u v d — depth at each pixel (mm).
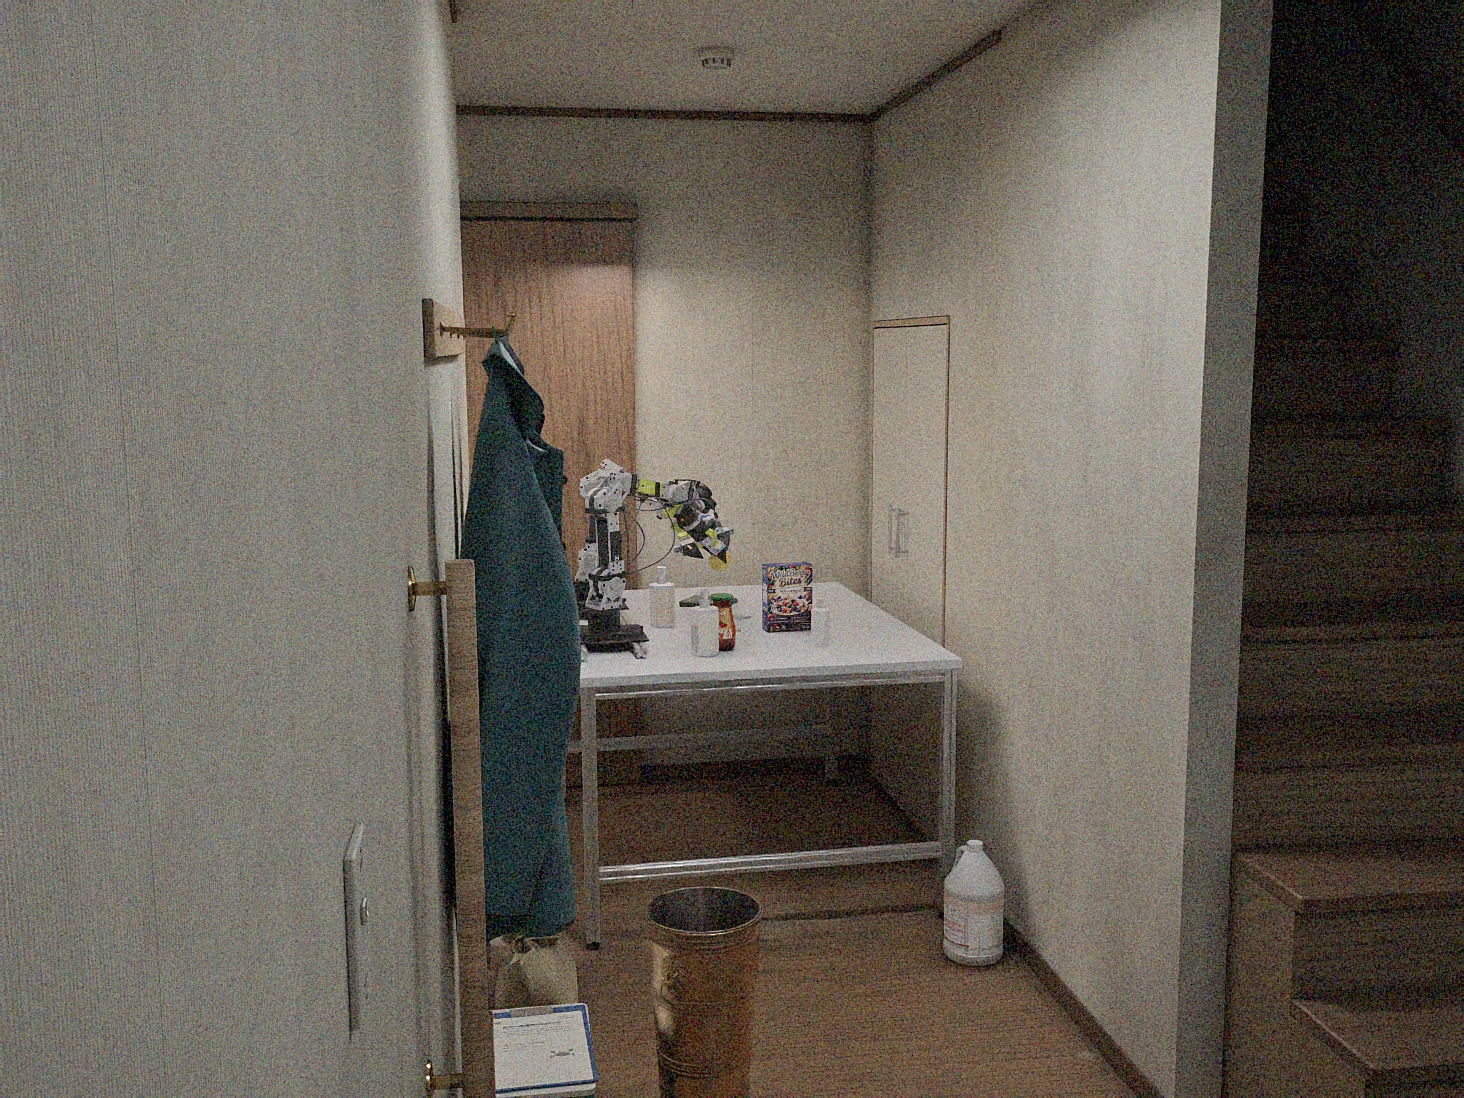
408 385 1619
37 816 352
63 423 380
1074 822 3318
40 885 353
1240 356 2647
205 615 543
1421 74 3560
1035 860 3579
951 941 3649
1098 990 3210
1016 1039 3258
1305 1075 2556
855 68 4148
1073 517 3269
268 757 668
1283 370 3648
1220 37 2553
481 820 1592
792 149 4952
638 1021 3352
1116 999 3114
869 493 5150
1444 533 3275
